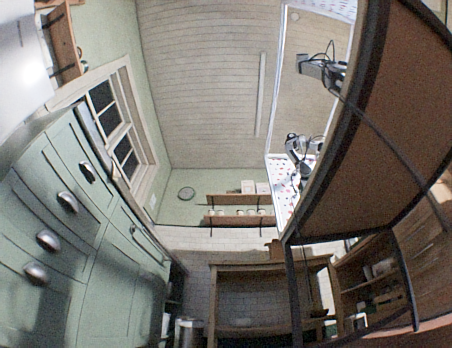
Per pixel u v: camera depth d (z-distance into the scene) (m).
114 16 0.974
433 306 0.351
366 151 0.453
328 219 0.756
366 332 0.452
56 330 0.212
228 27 1.514
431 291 0.407
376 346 0.463
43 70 0.255
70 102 0.917
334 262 1.716
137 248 0.827
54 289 0.271
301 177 0.747
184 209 2.491
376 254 1.517
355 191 0.601
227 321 1.446
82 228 0.453
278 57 0.861
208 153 2.855
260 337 1.299
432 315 0.319
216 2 1.293
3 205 0.170
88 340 0.311
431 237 0.545
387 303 0.803
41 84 0.264
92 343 0.321
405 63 0.231
